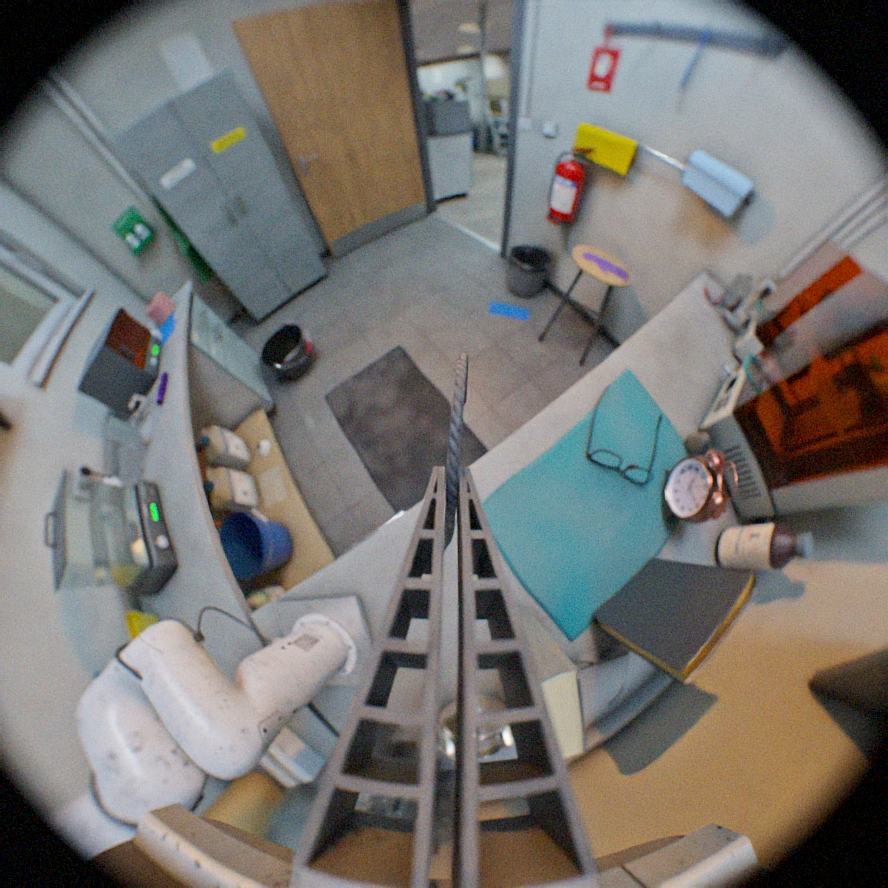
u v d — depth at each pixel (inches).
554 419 17.62
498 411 54.91
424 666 2.06
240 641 14.58
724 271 18.93
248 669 7.01
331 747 11.30
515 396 55.52
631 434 16.70
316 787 9.10
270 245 50.21
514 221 54.00
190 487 18.87
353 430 56.34
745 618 7.69
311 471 54.91
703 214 15.49
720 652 7.63
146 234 24.89
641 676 11.18
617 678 11.61
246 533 40.41
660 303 36.60
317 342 64.90
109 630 9.35
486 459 17.30
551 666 6.75
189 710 3.04
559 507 15.93
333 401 58.84
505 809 6.26
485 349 59.36
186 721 2.68
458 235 74.24
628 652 11.39
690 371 17.68
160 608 15.34
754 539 8.89
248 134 19.26
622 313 47.84
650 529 14.66
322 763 10.15
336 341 64.18
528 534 15.68
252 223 40.96
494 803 7.17
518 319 61.27
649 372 17.99
